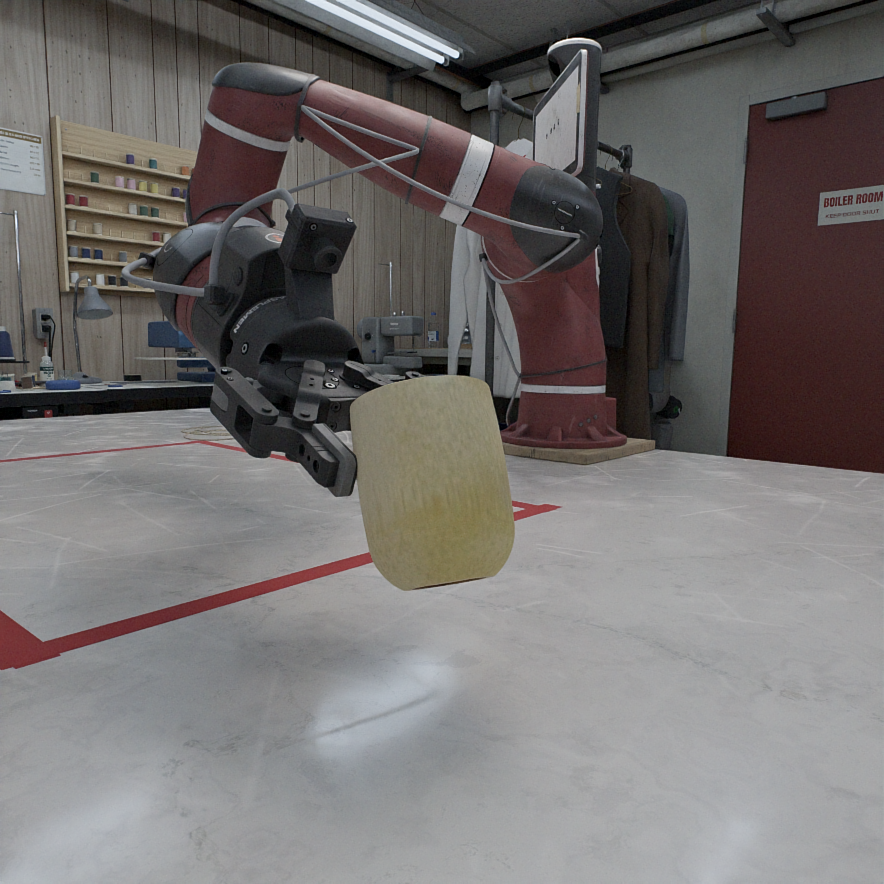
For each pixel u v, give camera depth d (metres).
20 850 0.229
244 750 0.287
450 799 0.258
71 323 2.700
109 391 2.302
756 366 3.330
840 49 2.986
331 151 0.856
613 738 0.299
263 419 0.343
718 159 3.358
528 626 0.419
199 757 0.282
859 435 3.070
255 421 0.345
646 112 3.571
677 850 0.233
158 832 0.238
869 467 3.056
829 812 0.253
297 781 0.267
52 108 2.580
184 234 0.528
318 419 0.388
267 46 3.215
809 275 3.145
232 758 0.282
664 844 0.235
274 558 0.548
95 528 0.632
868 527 0.667
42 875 0.219
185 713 0.316
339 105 0.823
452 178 0.849
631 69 3.523
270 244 0.444
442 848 0.232
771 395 3.297
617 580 0.505
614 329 2.360
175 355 3.027
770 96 3.181
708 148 3.384
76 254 2.645
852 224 3.017
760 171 3.241
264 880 0.217
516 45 3.660
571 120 1.008
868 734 0.305
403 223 3.962
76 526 0.638
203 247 0.498
